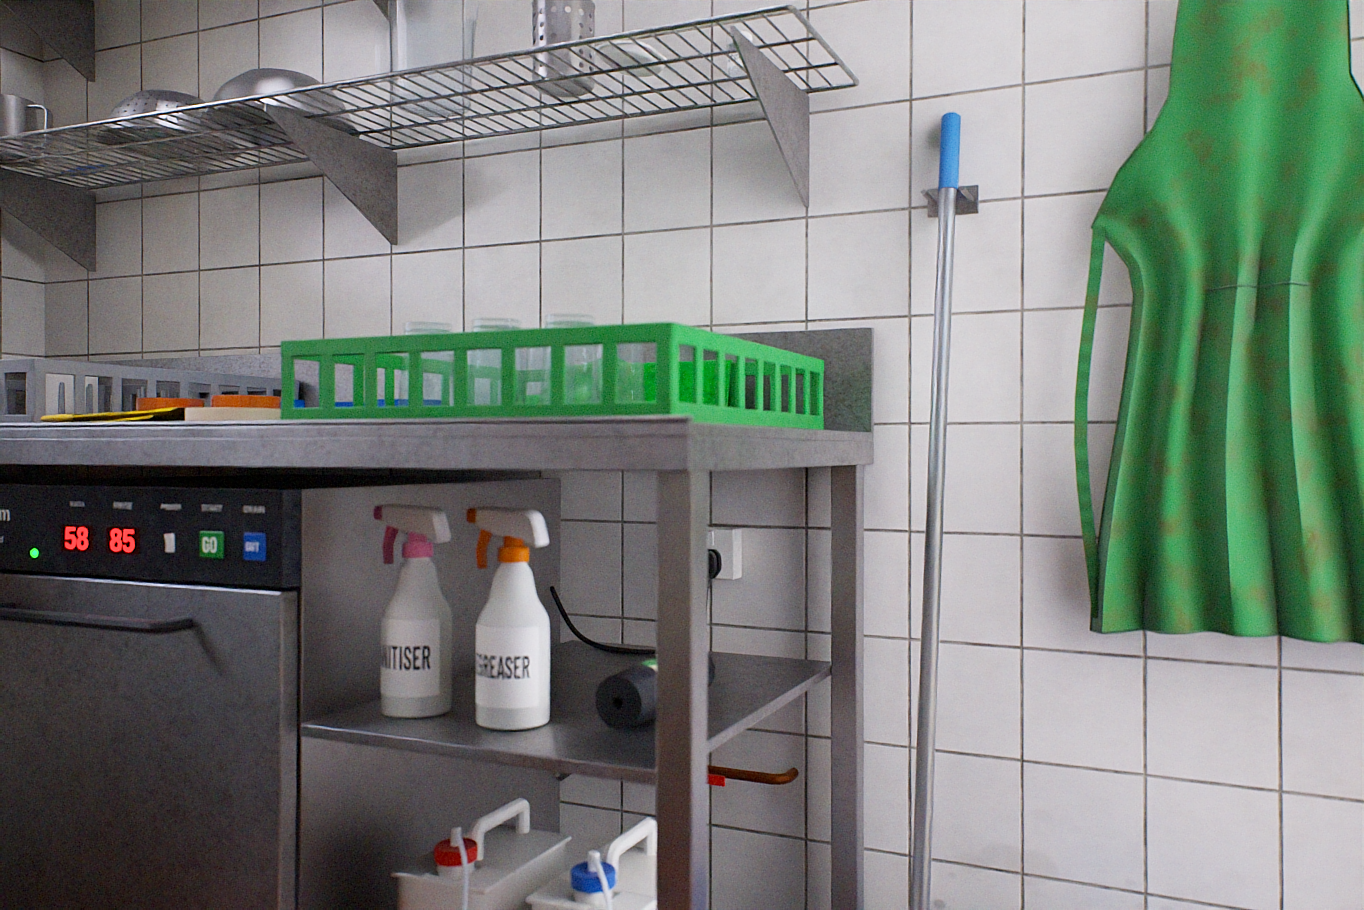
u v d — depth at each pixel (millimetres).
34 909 1380
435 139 1867
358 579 1328
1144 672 1434
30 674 1385
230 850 1248
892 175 1570
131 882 1311
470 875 1257
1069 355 1472
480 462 1081
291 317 2030
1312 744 1357
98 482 1472
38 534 1379
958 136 1511
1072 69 1471
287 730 1227
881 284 1576
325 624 1278
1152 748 1430
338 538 1297
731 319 1671
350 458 1147
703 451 1017
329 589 1283
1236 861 1391
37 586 1381
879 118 1578
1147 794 1432
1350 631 1305
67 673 1358
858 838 1526
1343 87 1300
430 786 1456
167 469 2159
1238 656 1389
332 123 1909
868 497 1584
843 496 1528
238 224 2083
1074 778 1469
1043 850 1485
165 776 1289
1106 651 1453
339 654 1299
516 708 1179
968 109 1527
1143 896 1435
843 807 1527
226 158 1996
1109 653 1451
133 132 1967
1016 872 1499
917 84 1556
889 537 1571
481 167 1859
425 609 1240
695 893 1017
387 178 1906
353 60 1971
